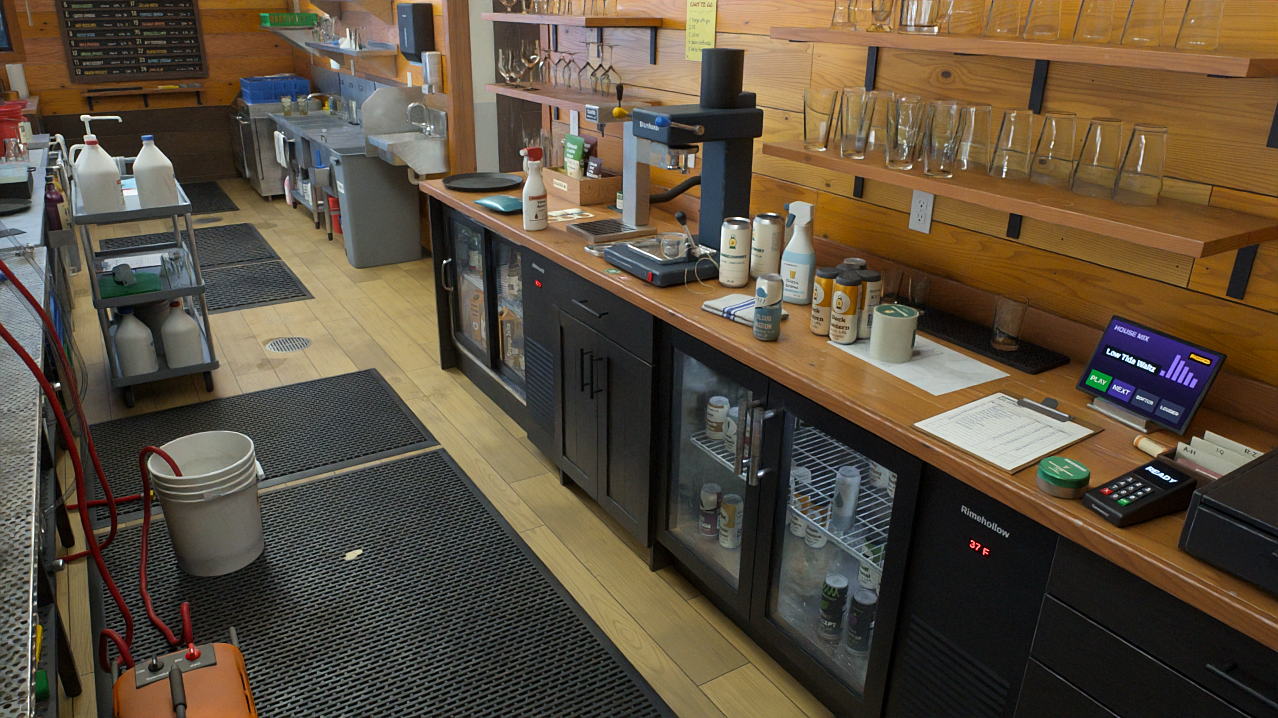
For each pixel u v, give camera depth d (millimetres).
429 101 5491
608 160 3745
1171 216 1636
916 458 1724
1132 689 1385
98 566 2221
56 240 3801
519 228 3127
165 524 2959
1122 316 1942
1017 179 1954
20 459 1734
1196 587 1249
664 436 2548
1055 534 1492
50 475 2682
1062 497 1466
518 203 3332
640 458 2657
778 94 2766
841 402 1827
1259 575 1216
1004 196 1774
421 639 2453
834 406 1847
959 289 2289
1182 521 1405
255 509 2749
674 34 3171
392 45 5849
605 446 2845
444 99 5261
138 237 6460
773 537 2191
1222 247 1500
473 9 5021
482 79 5190
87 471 3274
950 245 2311
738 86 2518
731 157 2590
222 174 8572
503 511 3094
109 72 7757
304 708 2201
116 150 8014
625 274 2625
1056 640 1494
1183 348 1686
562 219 3256
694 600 2650
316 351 4450
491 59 5178
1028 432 1683
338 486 3210
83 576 2696
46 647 1972
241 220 7012
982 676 1691
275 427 3649
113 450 3431
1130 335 1780
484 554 2835
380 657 2381
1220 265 1744
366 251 5779
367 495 3159
